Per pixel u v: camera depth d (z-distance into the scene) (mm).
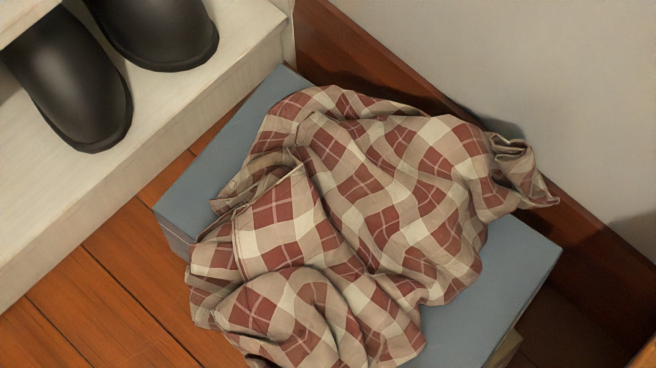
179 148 1156
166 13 1009
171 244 974
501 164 822
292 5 1083
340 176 825
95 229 1131
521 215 1026
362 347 773
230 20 1104
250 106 937
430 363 837
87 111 983
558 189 963
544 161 949
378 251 829
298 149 839
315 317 763
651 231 893
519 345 974
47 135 1050
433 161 835
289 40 1158
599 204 929
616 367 1064
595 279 1003
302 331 763
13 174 1033
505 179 875
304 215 783
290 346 760
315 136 850
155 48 1039
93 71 982
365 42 1036
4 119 1059
